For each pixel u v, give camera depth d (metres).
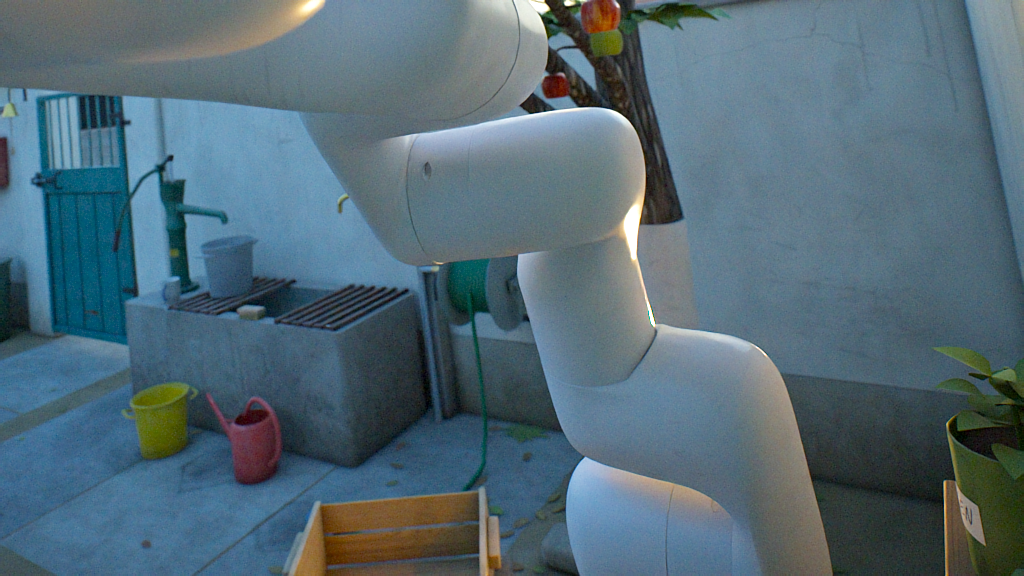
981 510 0.517
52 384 3.993
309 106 0.282
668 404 0.457
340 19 0.281
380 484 2.602
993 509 0.509
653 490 0.508
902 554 1.952
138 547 2.403
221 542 2.374
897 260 2.209
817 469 2.319
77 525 2.577
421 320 3.208
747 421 0.435
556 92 1.576
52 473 2.981
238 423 2.847
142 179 3.896
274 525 2.433
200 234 4.075
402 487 2.565
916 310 2.180
